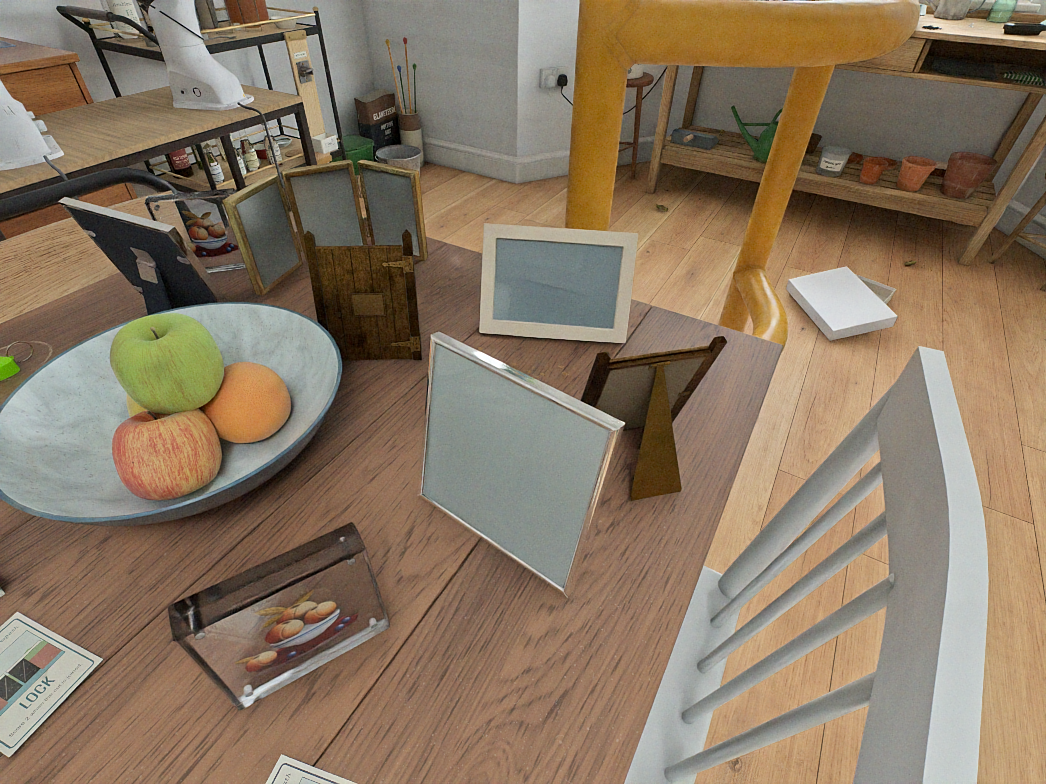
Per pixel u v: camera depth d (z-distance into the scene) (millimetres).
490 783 330
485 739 347
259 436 493
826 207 2815
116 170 799
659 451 476
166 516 382
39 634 390
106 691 364
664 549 453
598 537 460
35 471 429
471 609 411
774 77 2790
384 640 393
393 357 629
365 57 2978
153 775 330
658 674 379
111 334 523
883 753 264
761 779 955
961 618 270
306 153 1739
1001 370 1830
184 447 433
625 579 432
